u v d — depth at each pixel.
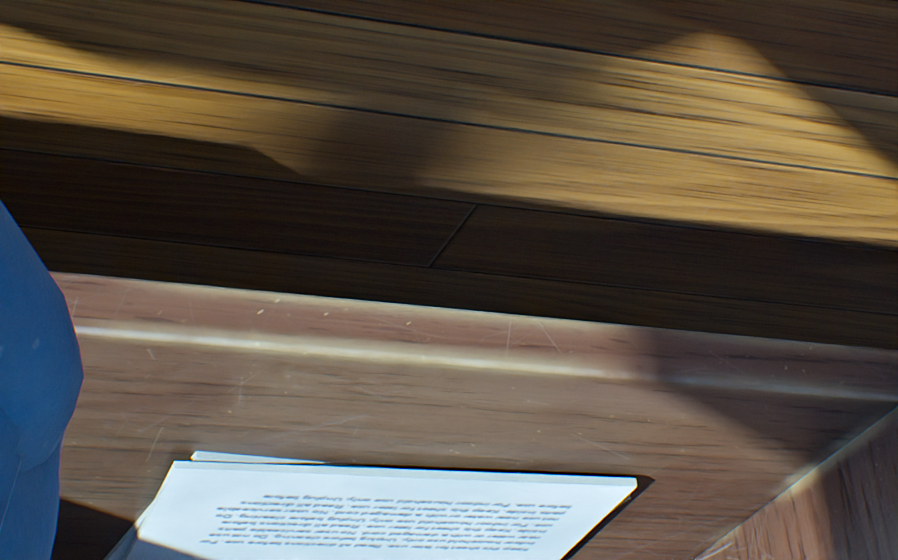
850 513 0.643
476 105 0.767
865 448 0.638
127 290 0.540
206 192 0.805
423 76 0.746
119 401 0.570
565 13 0.719
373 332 0.563
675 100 0.777
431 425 0.605
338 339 0.557
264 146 0.778
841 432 0.641
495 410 0.600
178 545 0.660
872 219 0.879
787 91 0.779
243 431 0.596
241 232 0.836
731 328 0.963
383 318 0.566
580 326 0.590
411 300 0.906
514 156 0.803
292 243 0.849
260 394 0.574
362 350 0.559
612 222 0.859
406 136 0.782
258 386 0.570
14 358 0.090
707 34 0.739
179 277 0.866
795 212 0.866
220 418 0.586
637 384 0.593
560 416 0.609
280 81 0.740
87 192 0.796
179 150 0.775
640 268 0.899
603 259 0.888
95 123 0.753
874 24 0.744
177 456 0.608
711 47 0.747
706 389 0.601
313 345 0.554
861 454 0.640
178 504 0.628
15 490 0.092
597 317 0.939
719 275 0.912
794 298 0.941
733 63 0.758
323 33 0.715
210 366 0.555
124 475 0.617
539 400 0.597
